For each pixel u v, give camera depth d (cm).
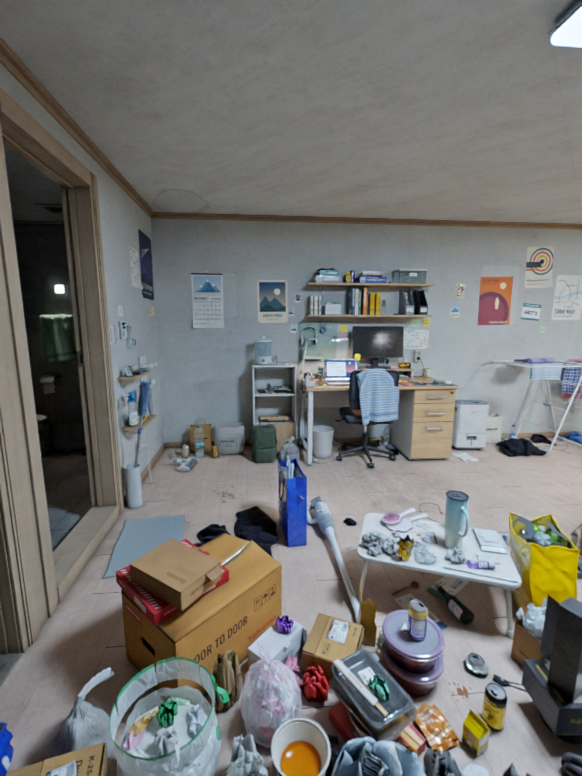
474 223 377.7
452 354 401.5
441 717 122.0
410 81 158.0
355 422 336.2
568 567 151.0
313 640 141.8
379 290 382.1
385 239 373.7
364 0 118.3
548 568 153.9
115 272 256.6
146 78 156.4
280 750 106.7
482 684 135.8
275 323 378.3
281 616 152.1
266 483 304.8
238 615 139.5
